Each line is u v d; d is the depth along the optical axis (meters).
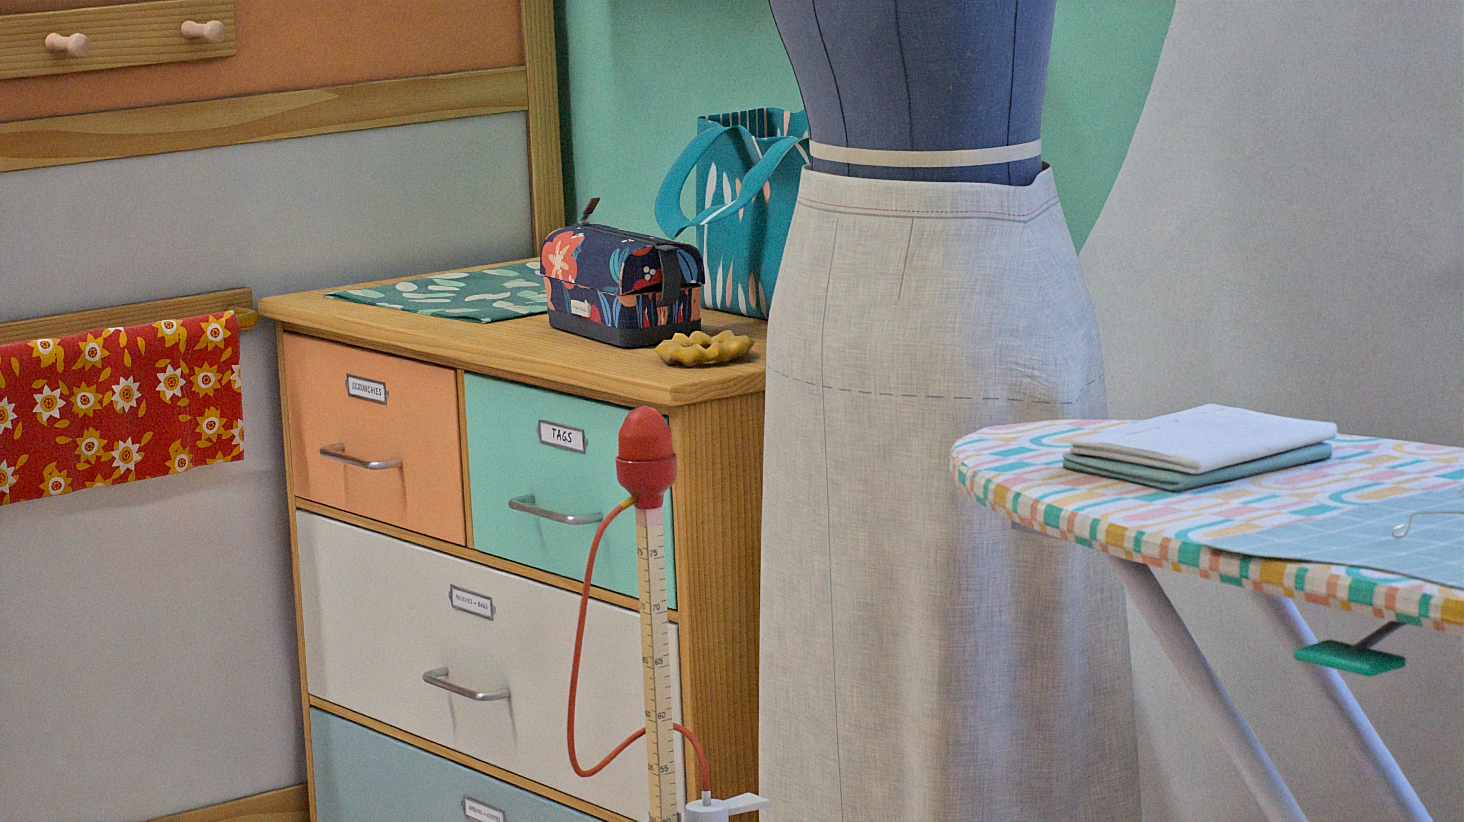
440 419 3.836
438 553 3.887
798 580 3.299
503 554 3.771
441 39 4.254
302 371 4.075
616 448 3.560
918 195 3.135
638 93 4.244
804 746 3.334
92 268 4.018
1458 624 2.260
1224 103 3.429
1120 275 3.589
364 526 4.017
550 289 3.790
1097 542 2.534
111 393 3.938
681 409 3.466
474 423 3.779
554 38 4.339
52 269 3.988
